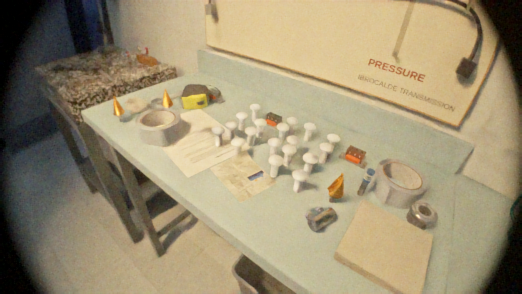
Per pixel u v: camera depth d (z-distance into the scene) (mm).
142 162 503
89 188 1465
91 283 1050
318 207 423
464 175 556
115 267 1137
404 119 575
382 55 537
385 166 494
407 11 461
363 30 536
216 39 830
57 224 1283
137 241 1265
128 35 1229
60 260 1112
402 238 372
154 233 1095
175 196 460
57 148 1845
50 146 1858
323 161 542
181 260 1214
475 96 451
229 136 589
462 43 423
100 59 1058
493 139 477
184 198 436
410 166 491
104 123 615
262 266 368
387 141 630
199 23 873
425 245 362
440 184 517
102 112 661
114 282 1075
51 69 942
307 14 598
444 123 537
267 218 413
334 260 357
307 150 585
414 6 448
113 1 1171
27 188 1462
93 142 843
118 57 1088
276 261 350
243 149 567
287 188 475
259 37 721
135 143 555
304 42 642
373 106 617
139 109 648
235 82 876
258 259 365
